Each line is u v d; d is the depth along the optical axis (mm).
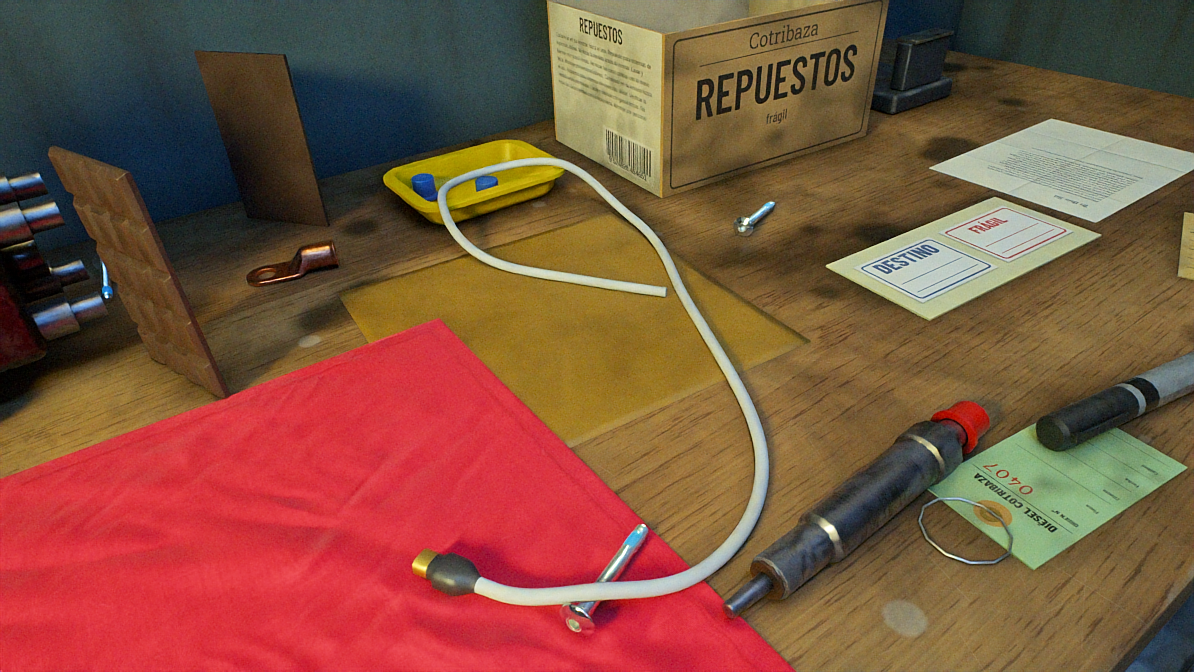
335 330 425
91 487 327
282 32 556
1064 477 309
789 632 257
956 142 627
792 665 247
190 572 287
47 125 499
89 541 301
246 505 314
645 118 541
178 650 259
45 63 484
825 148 628
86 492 325
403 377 384
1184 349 379
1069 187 544
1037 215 507
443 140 670
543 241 506
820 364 381
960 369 373
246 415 364
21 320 358
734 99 550
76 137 511
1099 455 319
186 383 389
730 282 452
